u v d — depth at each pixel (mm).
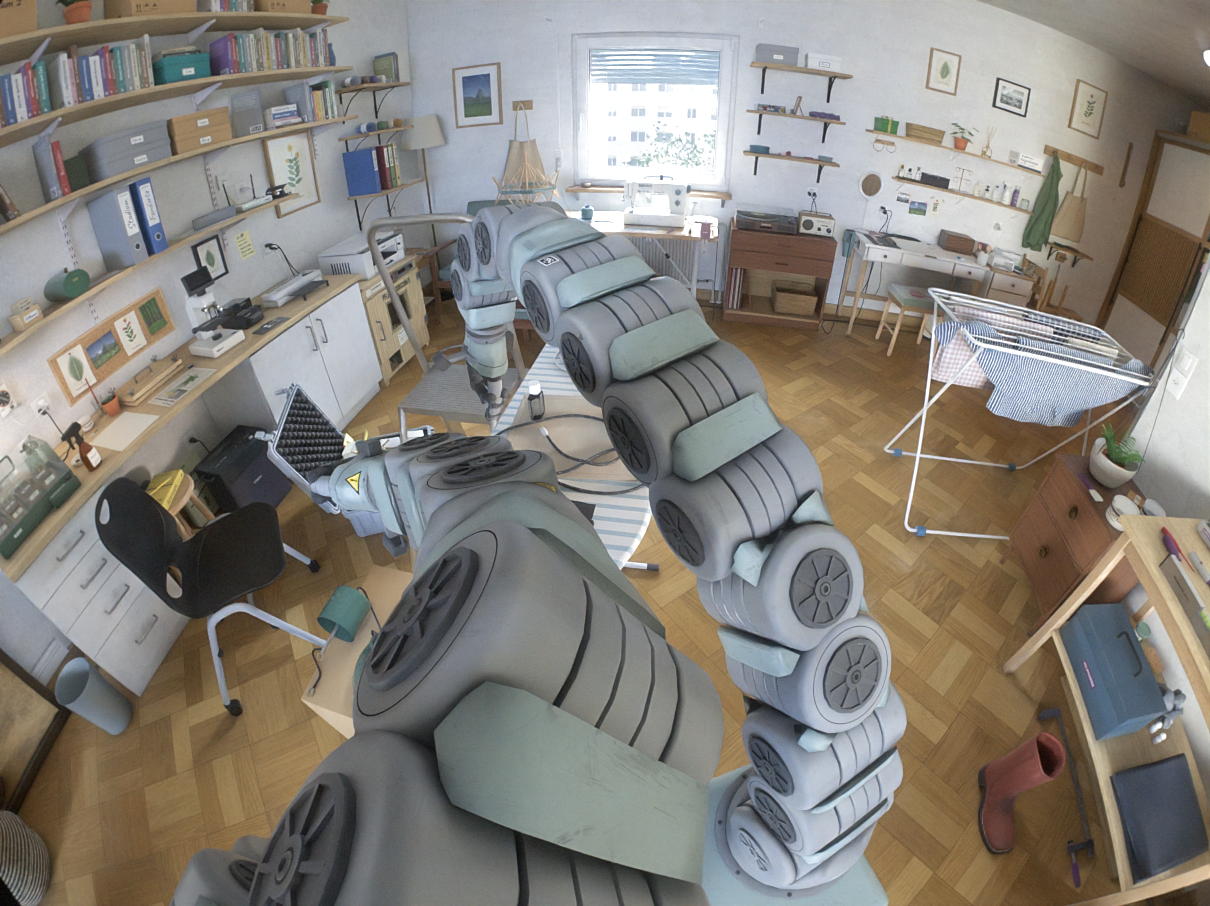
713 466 321
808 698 304
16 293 853
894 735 338
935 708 1344
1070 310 3326
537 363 1252
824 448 2449
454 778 76
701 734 133
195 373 1521
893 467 2337
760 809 383
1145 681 875
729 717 1376
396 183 2954
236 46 1362
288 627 1235
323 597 1637
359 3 2227
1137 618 1174
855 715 316
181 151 1308
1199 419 1050
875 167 3112
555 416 1053
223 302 1979
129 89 954
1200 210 2008
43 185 804
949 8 2250
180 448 1814
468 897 58
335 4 2037
